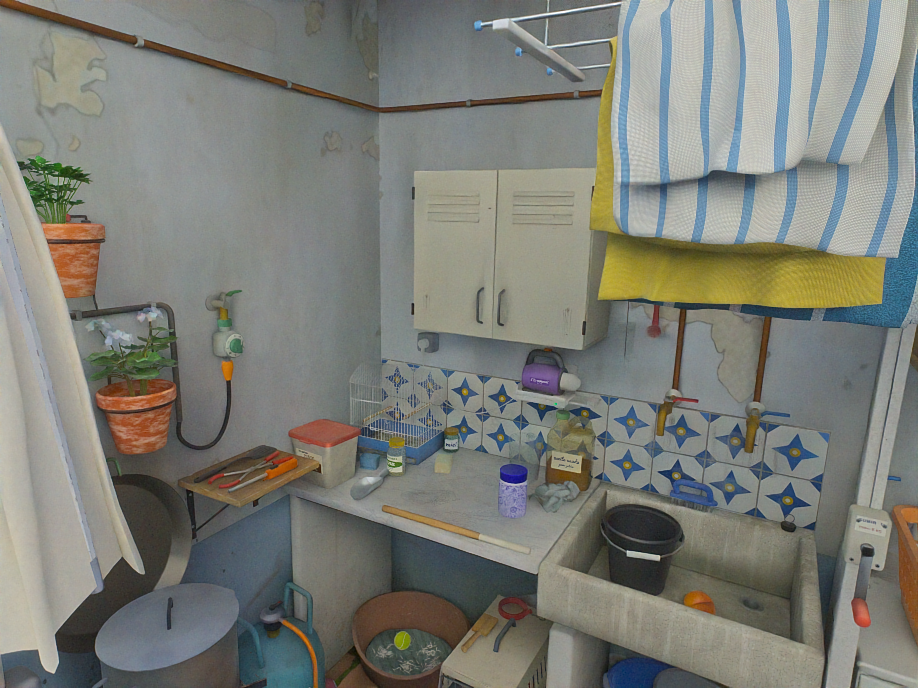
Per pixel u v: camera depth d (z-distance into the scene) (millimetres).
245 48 1671
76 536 642
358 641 2303
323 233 2037
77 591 639
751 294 789
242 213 1728
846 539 1125
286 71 1810
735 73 601
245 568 1911
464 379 2234
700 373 1827
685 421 1864
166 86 1481
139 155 1442
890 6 546
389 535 2548
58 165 1144
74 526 640
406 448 2132
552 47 839
